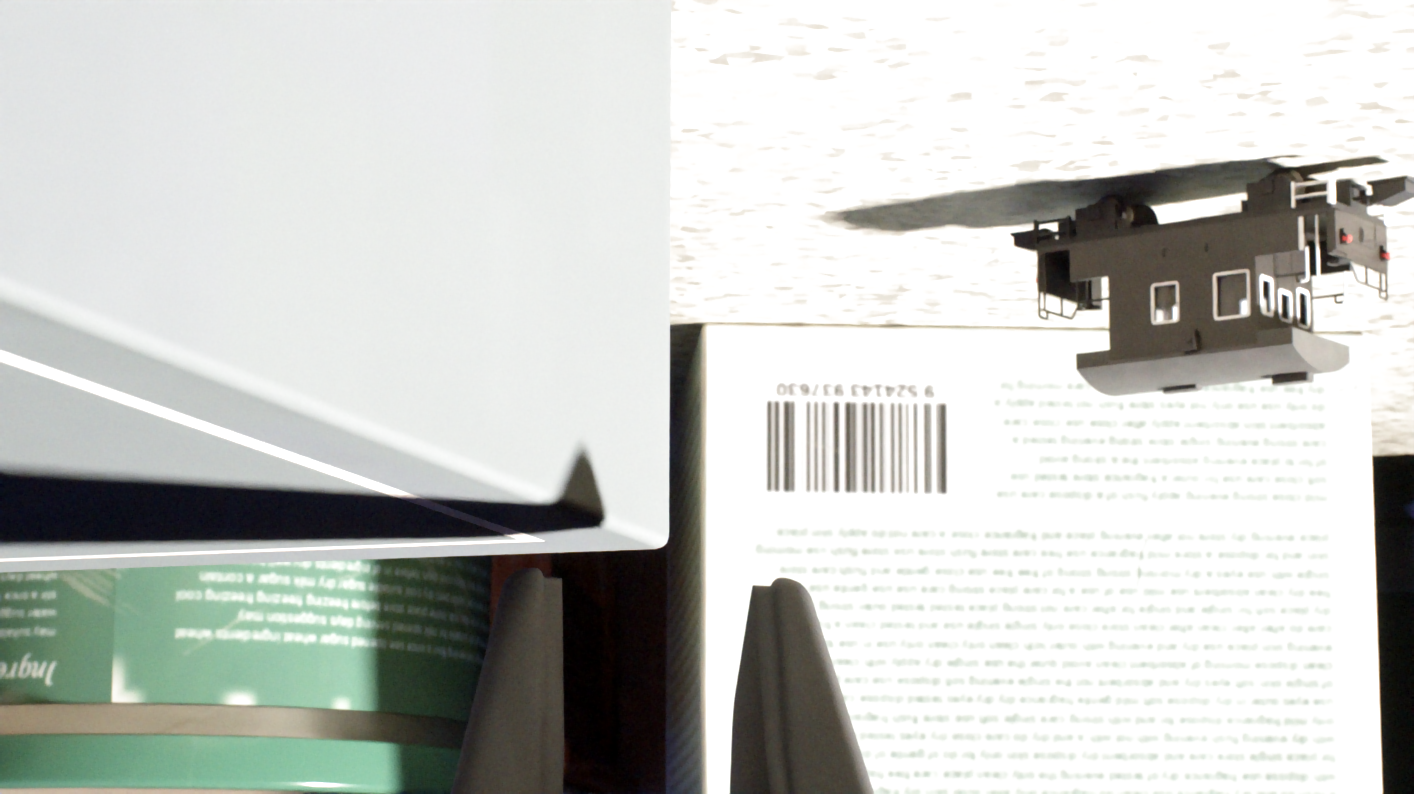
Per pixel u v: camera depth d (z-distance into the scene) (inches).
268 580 23.10
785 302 22.05
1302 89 16.71
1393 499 80.36
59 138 5.19
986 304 22.09
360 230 6.30
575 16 7.52
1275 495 22.75
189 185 5.62
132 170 5.42
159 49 5.53
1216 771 22.41
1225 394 22.84
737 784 7.48
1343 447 22.83
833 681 7.13
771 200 19.14
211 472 6.78
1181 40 15.84
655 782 91.57
